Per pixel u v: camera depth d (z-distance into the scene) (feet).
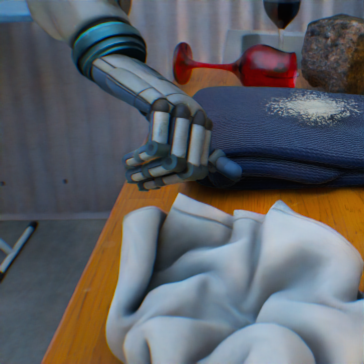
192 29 6.898
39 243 6.939
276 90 2.692
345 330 1.105
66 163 7.289
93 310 1.404
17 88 6.814
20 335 5.453
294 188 2.100
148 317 1.120
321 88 3.403
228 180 1.985
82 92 6.963
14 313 5.737
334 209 1.981
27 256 6.670
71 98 6.989
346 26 3.046
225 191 2.054
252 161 1.999
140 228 1.270
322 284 1.264
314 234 1.319
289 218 1.351
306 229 1.325
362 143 2.238
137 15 6.767
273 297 1.231
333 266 1.279
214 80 3.410
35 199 7.358
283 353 0.925
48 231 7.205
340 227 1.867
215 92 2.576
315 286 1.289
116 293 1.212
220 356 0.990
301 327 1.110
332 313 1.134
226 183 1.984
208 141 1.719
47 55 6.776
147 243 1.266
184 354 1.034
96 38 1.653
